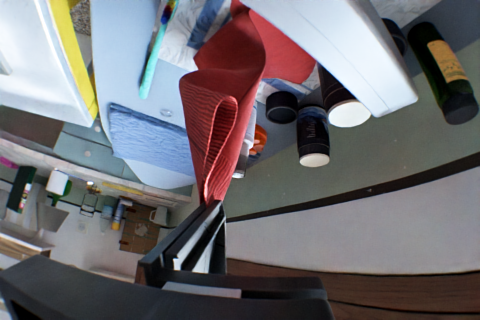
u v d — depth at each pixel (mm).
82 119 348
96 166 957
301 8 54
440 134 208
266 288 55
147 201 1320
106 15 180
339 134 369
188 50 223
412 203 221
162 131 383
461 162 178
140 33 204
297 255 370
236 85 159
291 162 474
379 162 282
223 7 173
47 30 169
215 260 113
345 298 256
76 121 357
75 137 937
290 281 57
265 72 241
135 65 250
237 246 572
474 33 132
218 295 52
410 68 200
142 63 246
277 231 444
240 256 544
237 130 151
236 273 533
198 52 216
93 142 998
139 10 177
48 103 302
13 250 799
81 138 969
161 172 653
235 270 542
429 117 225
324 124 273
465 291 132
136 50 227
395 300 195
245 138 264
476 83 170
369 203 278
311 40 64
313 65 204
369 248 254
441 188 193
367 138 312
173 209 1466
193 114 126
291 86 261
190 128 134
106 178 950
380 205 261
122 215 1385
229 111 120
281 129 359
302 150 269
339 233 307
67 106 309
